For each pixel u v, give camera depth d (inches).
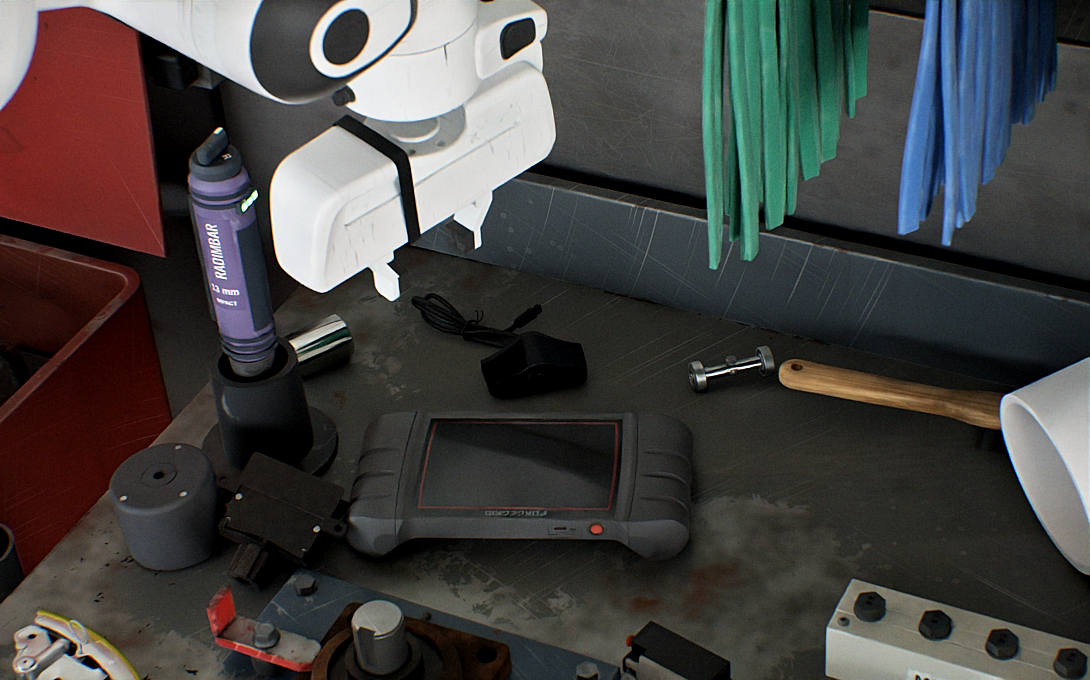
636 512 55.66
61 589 56.92
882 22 57.49
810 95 51.25
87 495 69.11
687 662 51.67
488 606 55.37
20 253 71.60
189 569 57.22
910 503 57.45
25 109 69.39
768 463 59.12
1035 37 49.44
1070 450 51.76
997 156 48.67
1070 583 54.67
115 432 69.75
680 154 63.25
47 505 67.21
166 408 72.31
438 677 51.29
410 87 47.36
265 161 71.36
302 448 59.91
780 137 50.46
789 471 58.80
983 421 58.12
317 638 54.18
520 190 65.07
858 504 57.55
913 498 57.60
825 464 58.93
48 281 71.80
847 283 61.48
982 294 59.56
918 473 58.39
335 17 43.28
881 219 61.34
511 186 65.14
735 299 63.75
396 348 64.37
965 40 44.31
